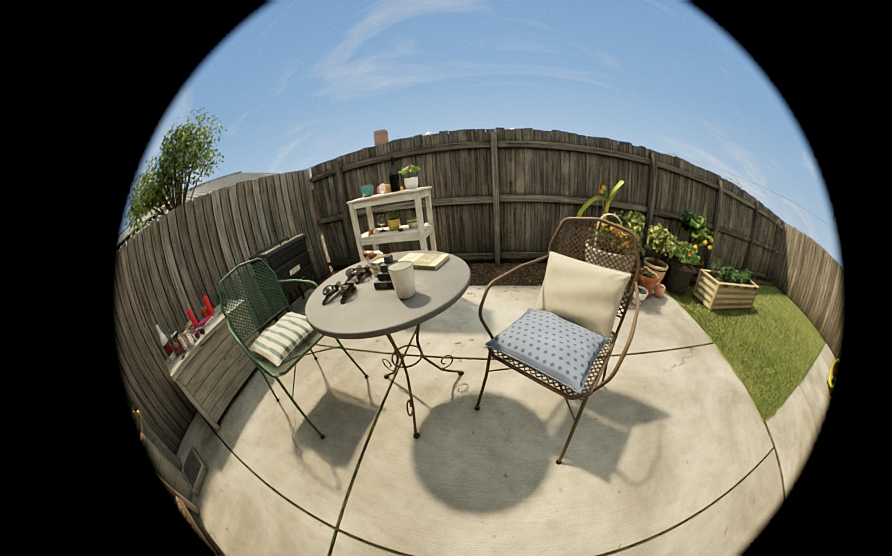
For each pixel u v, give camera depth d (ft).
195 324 2.505
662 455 2.201
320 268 8.962
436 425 3.299
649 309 5.641
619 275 2.577
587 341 2.389
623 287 2.569
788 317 3.460
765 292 5.784
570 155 6.626
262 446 2.309
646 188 6.701
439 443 3.014
